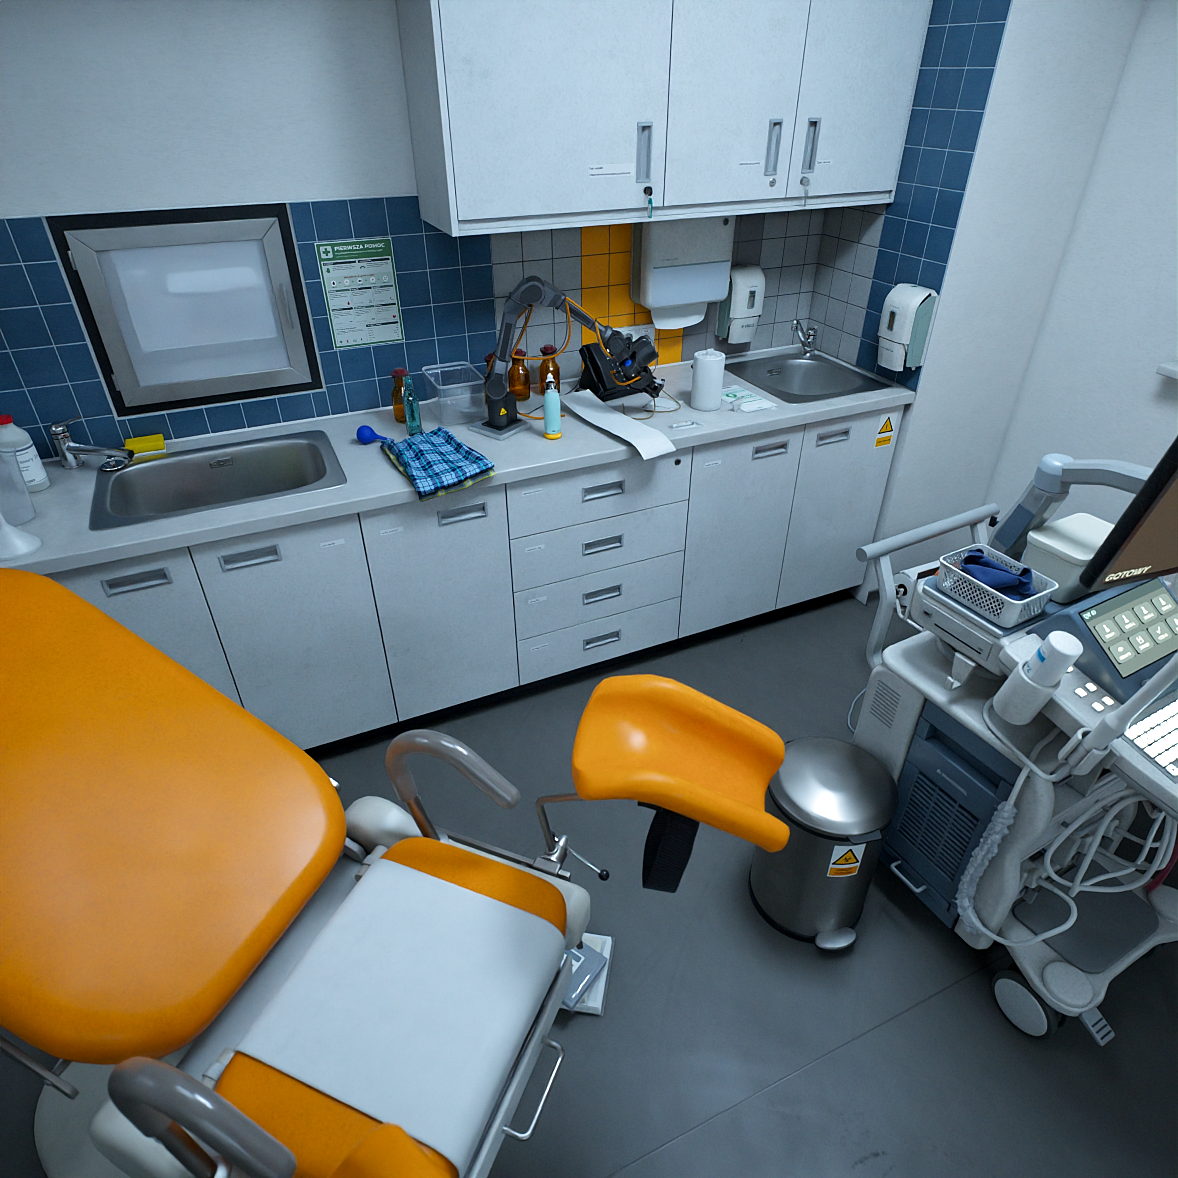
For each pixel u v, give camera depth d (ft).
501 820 7.166
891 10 7.029
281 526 6.157
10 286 6.190
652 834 4.256
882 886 6.589
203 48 5.968
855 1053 5.468
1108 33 7.104
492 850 4.657
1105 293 8.035
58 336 6.494
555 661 8.297
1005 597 4.861
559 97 6.226
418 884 4.025
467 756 3.963
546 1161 4.925
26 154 5.848
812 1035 5.570
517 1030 3.493
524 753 7.870
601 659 8.582
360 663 7.235
